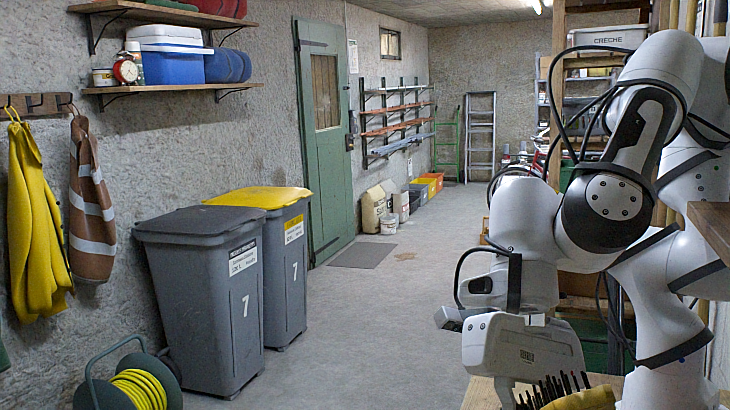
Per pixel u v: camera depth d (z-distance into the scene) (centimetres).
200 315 261.9
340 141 505.8
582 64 221.1
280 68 406.1
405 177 724.1
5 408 214.3
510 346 65.9
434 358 304.8
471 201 695.4
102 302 257.7
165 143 293.2
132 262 274.0
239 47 355.1
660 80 76.5
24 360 221.2
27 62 218.3
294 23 421.0
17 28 213.8
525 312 73.6
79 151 231.2
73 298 242.3
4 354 204.7
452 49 798.7
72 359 242.7
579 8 279.8
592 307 238.4
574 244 68.6
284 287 312.8
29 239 202.9
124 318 271.7
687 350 93.2
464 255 79.3
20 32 215.0
